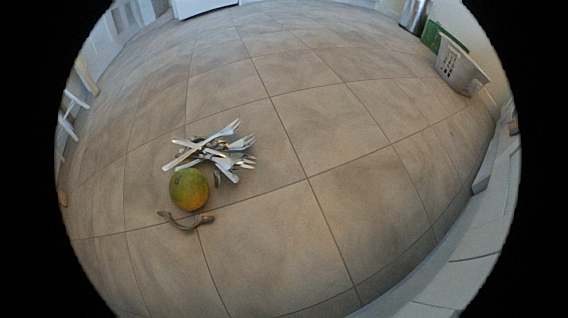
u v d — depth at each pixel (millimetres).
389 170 328
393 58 594
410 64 596
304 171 324
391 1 1103
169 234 252
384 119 396
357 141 359
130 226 243
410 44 791
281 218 283
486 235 66
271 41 581
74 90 389
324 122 380
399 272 224
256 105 401
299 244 262
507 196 63
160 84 468
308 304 208
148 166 317
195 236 257
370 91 447
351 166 331
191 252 242
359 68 506
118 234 225
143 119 388
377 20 1006
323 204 295
